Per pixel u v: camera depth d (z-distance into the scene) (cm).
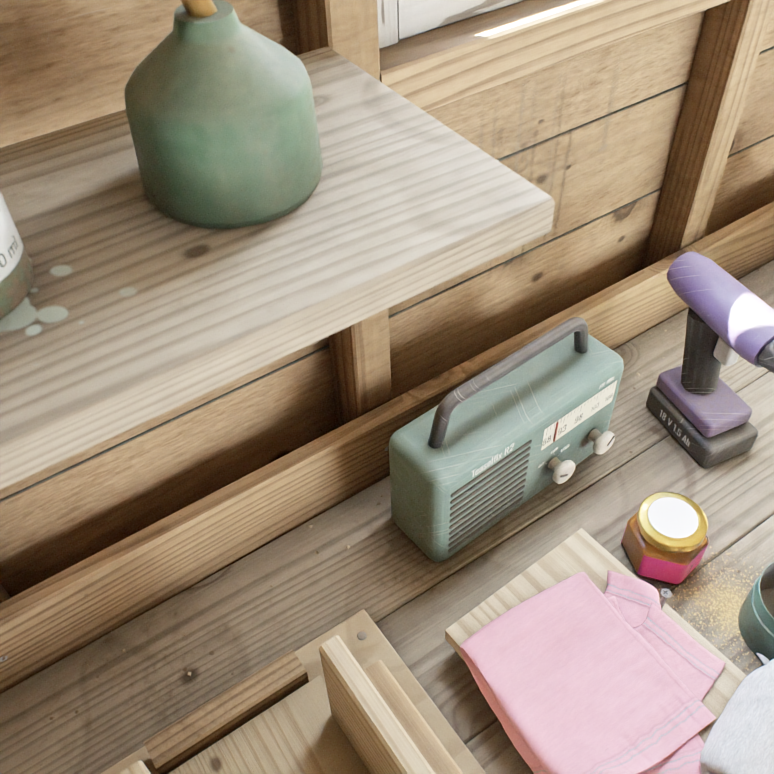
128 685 65.4
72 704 64.4
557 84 70.0
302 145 36.1
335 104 44.4
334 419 80.2
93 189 39.1
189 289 33.9
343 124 42.9
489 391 69.7
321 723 60.4
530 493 75.3
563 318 82.5
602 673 60.7
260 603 70.1
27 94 45.8
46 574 69.9
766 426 82.7
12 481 29.4
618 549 73.2
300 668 62.0
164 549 66.5
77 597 63.9
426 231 36.4
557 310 92.0
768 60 86.4
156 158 35.0
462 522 69.4
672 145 85.5
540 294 88.0
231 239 36.2
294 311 32.9
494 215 37.1
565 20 59.8
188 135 33.5
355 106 44.2
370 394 73.5
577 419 72.4
